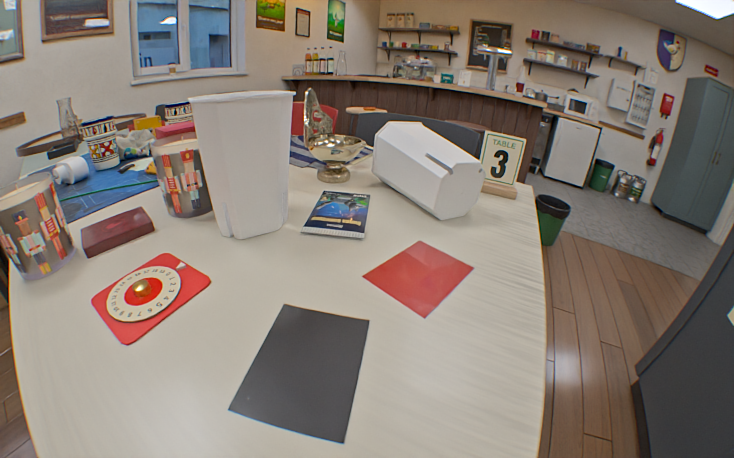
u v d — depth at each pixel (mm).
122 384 125
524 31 3002
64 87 1112
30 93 929
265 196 269
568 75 2941
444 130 779
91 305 173
